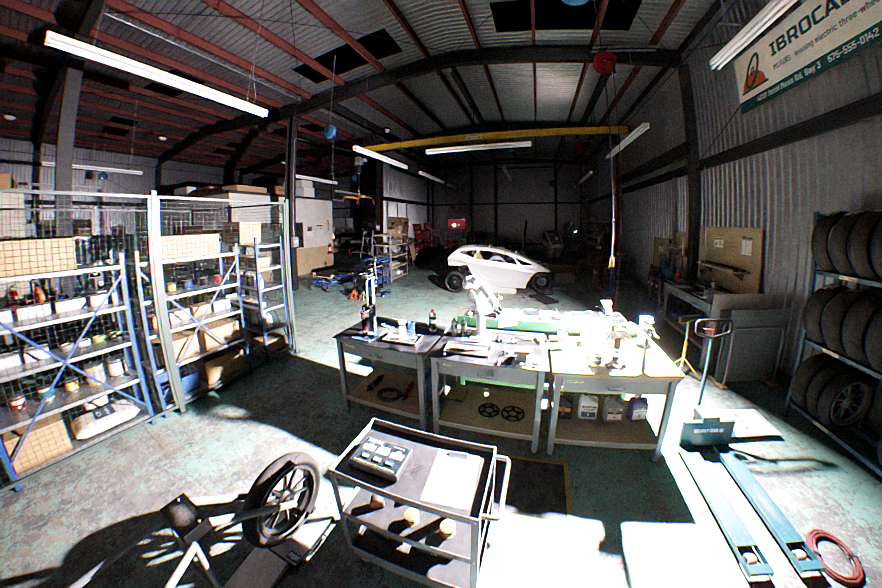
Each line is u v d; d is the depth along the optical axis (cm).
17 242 100.5
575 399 244.4
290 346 369.2
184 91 556.7
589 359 203.8
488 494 121.1
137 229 963.4
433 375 223.5
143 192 1007.9
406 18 470.5
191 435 179.1
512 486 166.3
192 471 144.2
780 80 219.9
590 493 152.7
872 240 111.2
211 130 878.8
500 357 214.8
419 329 280.4
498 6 432.8
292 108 729.7
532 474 176.1
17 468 76.5
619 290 718.1
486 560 113.0
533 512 143.0
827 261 152.8
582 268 1087.9
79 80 247.8
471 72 699.2
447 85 744.7
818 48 162.6
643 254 726.1
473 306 359.9
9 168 494.5
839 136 162.7
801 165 213.0
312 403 259.4
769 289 263.3
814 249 161.8
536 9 428.0
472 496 95.7
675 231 526.6
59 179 241.0
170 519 64.7
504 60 539.4
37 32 234.5
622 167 907.9
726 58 189.1
